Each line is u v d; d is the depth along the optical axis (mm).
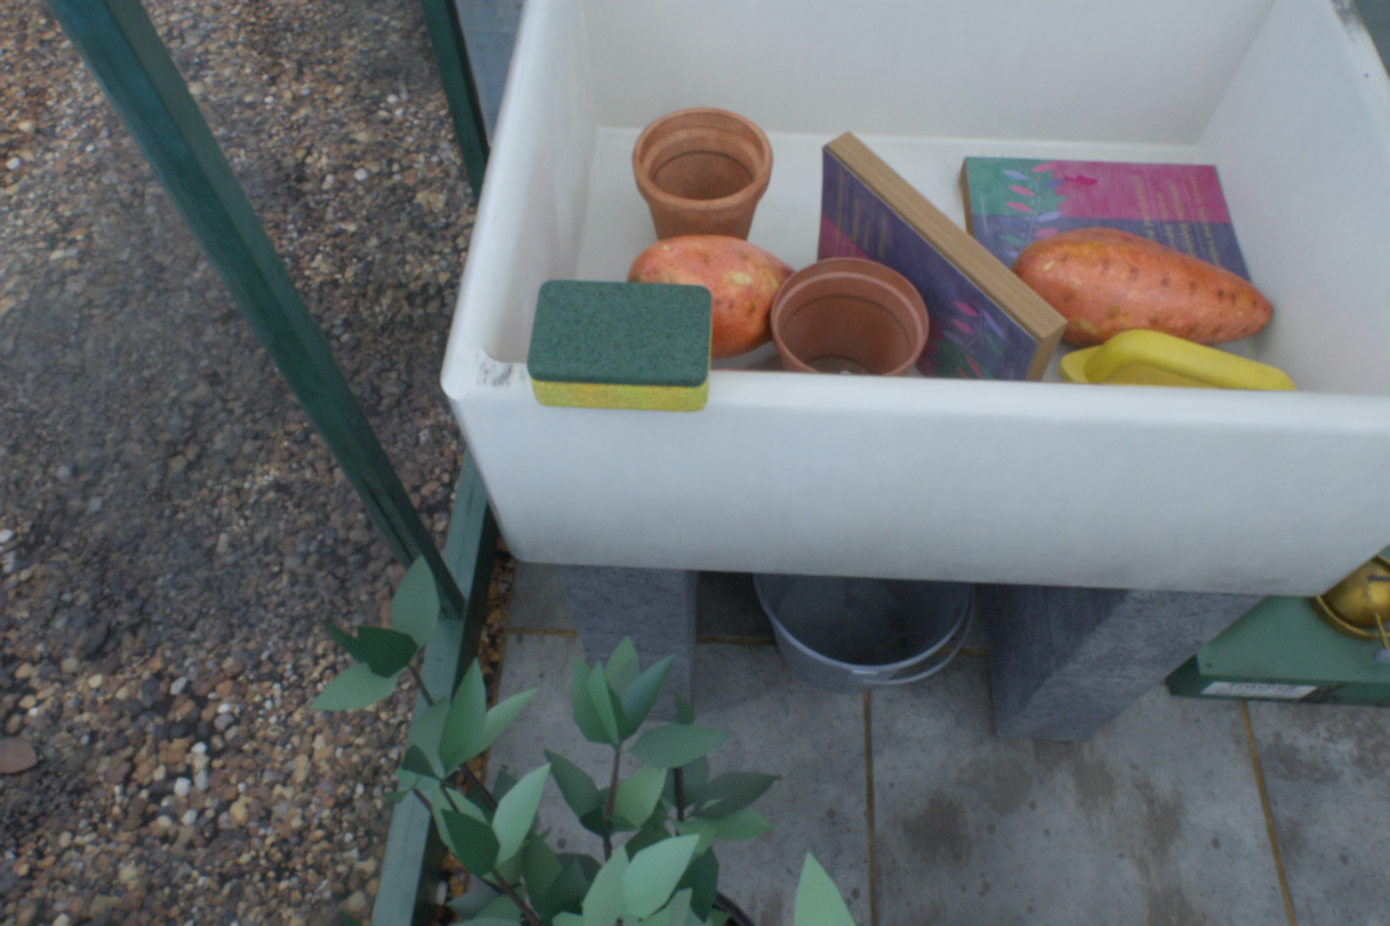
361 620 1186
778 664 1152
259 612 1192
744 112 899
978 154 906
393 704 1135
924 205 680
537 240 669
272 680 1149
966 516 638
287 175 1562
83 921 1022
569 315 531
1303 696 1100
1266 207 781
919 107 885
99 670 1156
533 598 1195
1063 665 900
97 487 1280
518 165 636
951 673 1146
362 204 1530
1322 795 1076
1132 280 721
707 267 664
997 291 642
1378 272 641
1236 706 1125
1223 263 808
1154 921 1013
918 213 676
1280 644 1073
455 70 1025
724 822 587
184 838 1062
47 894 1035
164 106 500
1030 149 909
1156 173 862
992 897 1025
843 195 728
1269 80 784
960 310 681
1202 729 1112
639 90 884
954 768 1092
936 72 852
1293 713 1121
